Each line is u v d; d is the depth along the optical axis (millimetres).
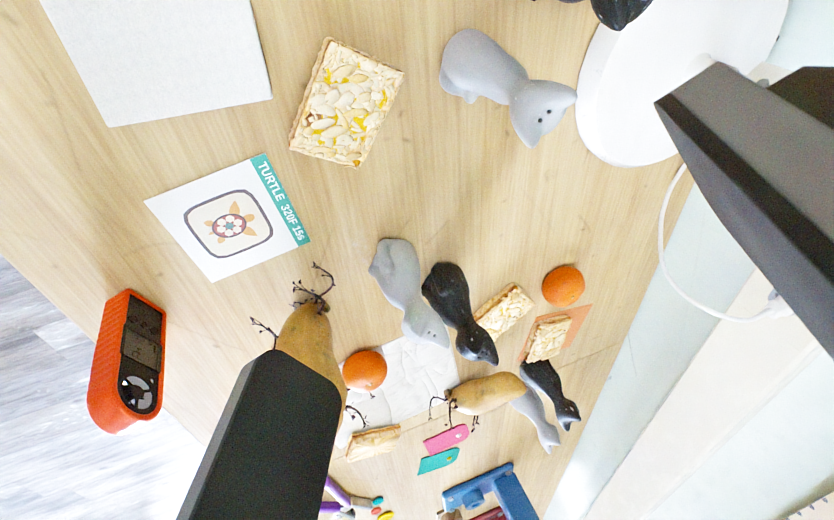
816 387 460
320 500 79
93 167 270
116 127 260
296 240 362
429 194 382
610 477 966
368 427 619
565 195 447
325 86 274
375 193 361
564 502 1291
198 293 362
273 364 86
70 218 285
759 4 343
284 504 74
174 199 301
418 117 329
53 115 245
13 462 1615
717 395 545
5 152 248
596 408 928
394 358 527
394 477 779
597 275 573
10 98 233
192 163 291
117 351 287
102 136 261
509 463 950
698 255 551
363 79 279
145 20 228
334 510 737
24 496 1764
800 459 505
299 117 289
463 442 785
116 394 267
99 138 261
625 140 391
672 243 585
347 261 399
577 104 366
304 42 267
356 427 606
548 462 1074
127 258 319
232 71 259
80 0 214
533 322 592
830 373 442
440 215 403
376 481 761
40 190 268
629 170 457
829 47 358
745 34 357
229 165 301
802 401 480
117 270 322
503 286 512
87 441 1685
